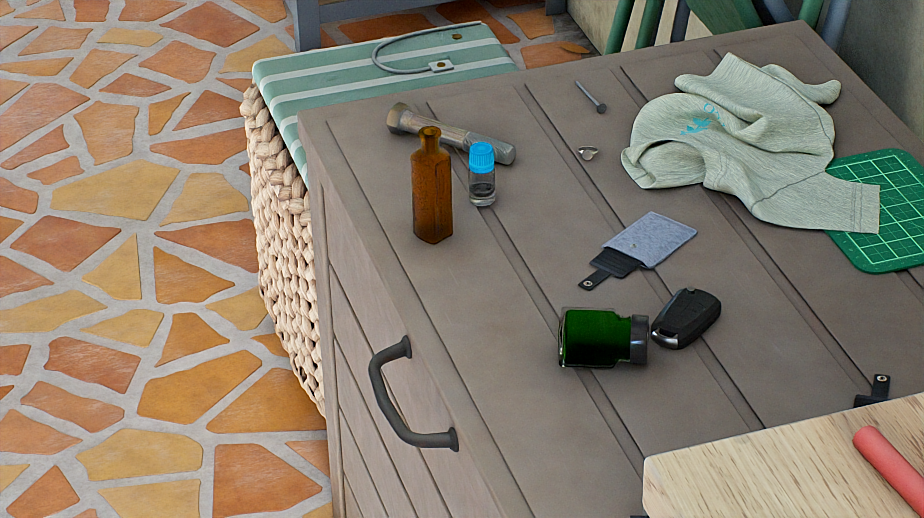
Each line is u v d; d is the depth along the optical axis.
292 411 2.549
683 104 1.987
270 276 2.530
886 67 2.328
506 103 2.052
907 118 2.303
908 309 1.759
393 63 2.450
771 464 1.083
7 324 2.708
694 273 1.808
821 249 1.834
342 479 2.272
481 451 1.622
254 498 2.418
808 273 1.805
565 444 1.622
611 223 1.880
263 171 2.414
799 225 1.859
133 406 2.565
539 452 1.615
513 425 1.643
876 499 1.059
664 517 1.076
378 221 1.890
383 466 2.023
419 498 1.885
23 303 2.748
